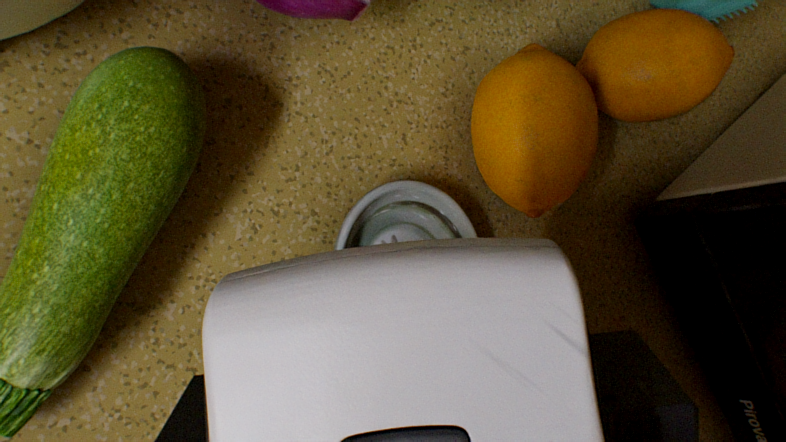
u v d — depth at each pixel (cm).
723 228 44.0
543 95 38.5
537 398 11.2
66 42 31.6
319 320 11.4
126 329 31.8
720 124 58.6
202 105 30.2
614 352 20.3
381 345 11.3
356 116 39.5
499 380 11.2
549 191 39.6
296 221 36.9
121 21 33.0
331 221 38.0
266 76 36.7
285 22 37.6
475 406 11.2
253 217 35.6
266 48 36.9
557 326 11.3
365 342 11.3
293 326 11.4
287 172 36.8
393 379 11.3
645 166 52.8
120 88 27.7
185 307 33.3
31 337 26.2
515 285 11.3
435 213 40.0
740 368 48.9
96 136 27.2
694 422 17.3
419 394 11.2
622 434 17.4
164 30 34.0
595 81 46.4
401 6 41.9
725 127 58.9
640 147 52.7
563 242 47.3
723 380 50.7
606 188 50.2
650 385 18.4
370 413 11.3
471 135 43.9
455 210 39.8
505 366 11.2
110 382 31.2
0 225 29.5
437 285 11.4
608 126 50.9
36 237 26.9
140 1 33.5
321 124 38.2
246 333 11.4
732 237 43.9
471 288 11.3
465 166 43.4
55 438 29.8
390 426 11.2
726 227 43.8
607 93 45.9
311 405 11.3
